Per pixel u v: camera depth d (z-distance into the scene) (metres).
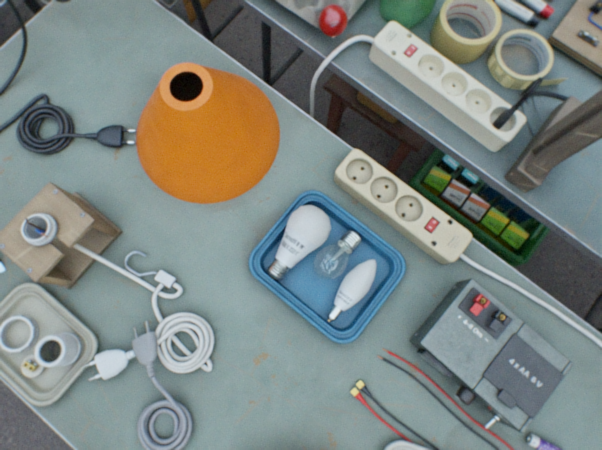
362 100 1.123
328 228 0.564
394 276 0.581
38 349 0.532
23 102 0.648
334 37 0.651
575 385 0.570
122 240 0.604
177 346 0.575
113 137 0.622
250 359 0.572
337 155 0.635
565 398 0.566
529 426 0.558
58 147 0.623
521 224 1.376
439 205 1.240
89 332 0.565
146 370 0.568
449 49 0.647
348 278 0.565
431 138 0.653
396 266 0.581
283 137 0.640
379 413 0.559
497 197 1.385
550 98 0.659
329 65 0.679
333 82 1.157
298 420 0.557
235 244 0.605
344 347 0.577
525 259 1.192
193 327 0.561
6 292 0.587
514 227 1.248
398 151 1.237
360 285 0.557
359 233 0.593
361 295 0.562
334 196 0.622
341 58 0.669
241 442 0.550
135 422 0.554
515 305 0.591
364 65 0.667
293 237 0.558
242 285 0.593
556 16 0.690
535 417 0.561
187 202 0.617
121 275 0.594
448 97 0.613
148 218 0.611
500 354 0.520
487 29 0.659
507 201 1.302
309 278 0.594
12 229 0.520
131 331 0.578
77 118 0.643
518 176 0.603
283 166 0.630
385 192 0.599
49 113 0.627
